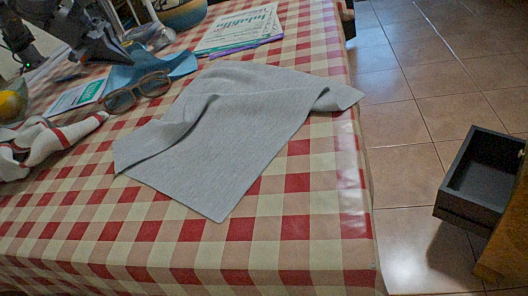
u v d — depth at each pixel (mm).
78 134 463
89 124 476
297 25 570
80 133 465
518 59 1441
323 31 518
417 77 1568
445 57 1629
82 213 346
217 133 383
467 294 790
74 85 705
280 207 273
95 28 488
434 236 946
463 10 1974
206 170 337
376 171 1206
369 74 1710
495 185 856
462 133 1212
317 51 470
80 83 701
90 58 510
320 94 379
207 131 393
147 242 287
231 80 476
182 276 262
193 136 394
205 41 636
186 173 343
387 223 1031
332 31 508
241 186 304
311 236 243
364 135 1371
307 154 312
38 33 1212
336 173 283
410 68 1643
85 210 349
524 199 552
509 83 1337
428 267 882
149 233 295
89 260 292
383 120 1406
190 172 342
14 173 448
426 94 1451
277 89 419
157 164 371
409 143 1260
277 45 528
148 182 351
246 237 260
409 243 956
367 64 1792
